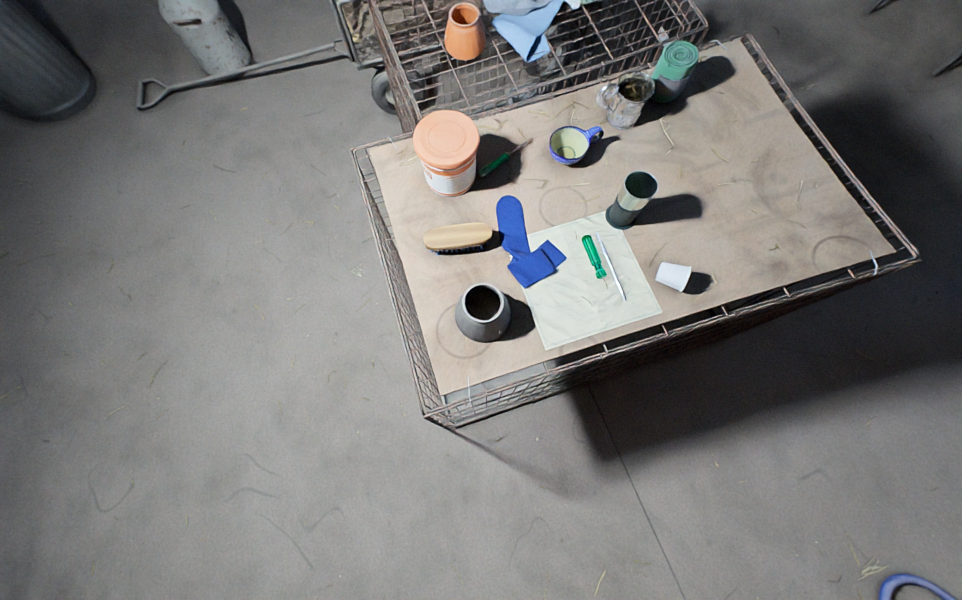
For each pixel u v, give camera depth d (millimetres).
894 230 1089
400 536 1565
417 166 1160
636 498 1597
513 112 1216
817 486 1613
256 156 2127
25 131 2164
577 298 1025
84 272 1928
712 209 1102
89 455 1682
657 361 1764
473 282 1044
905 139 2093
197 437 1692
